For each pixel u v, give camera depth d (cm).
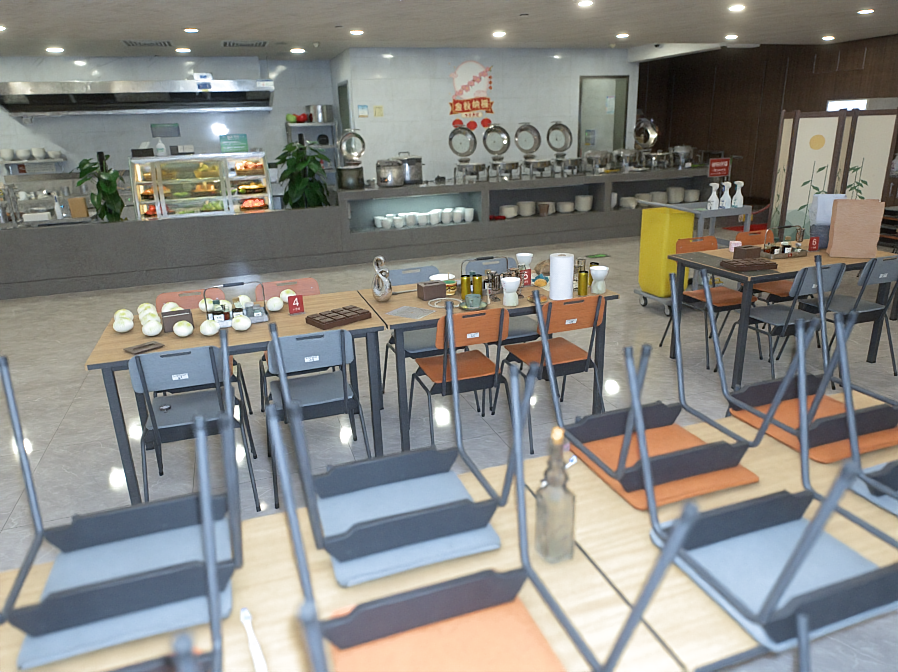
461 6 514.9
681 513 76.8
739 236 470.1
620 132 1086.7
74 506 296.1
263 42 837.2
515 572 121.5
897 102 800.2
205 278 745.0
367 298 349.3
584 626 117.6
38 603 117.7
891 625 211.4
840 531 141.7
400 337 310.3
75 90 856.7
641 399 388.2
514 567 133.8
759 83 1013.9
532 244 874.2
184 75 945.7
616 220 907.5
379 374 378.9
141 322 305.7
